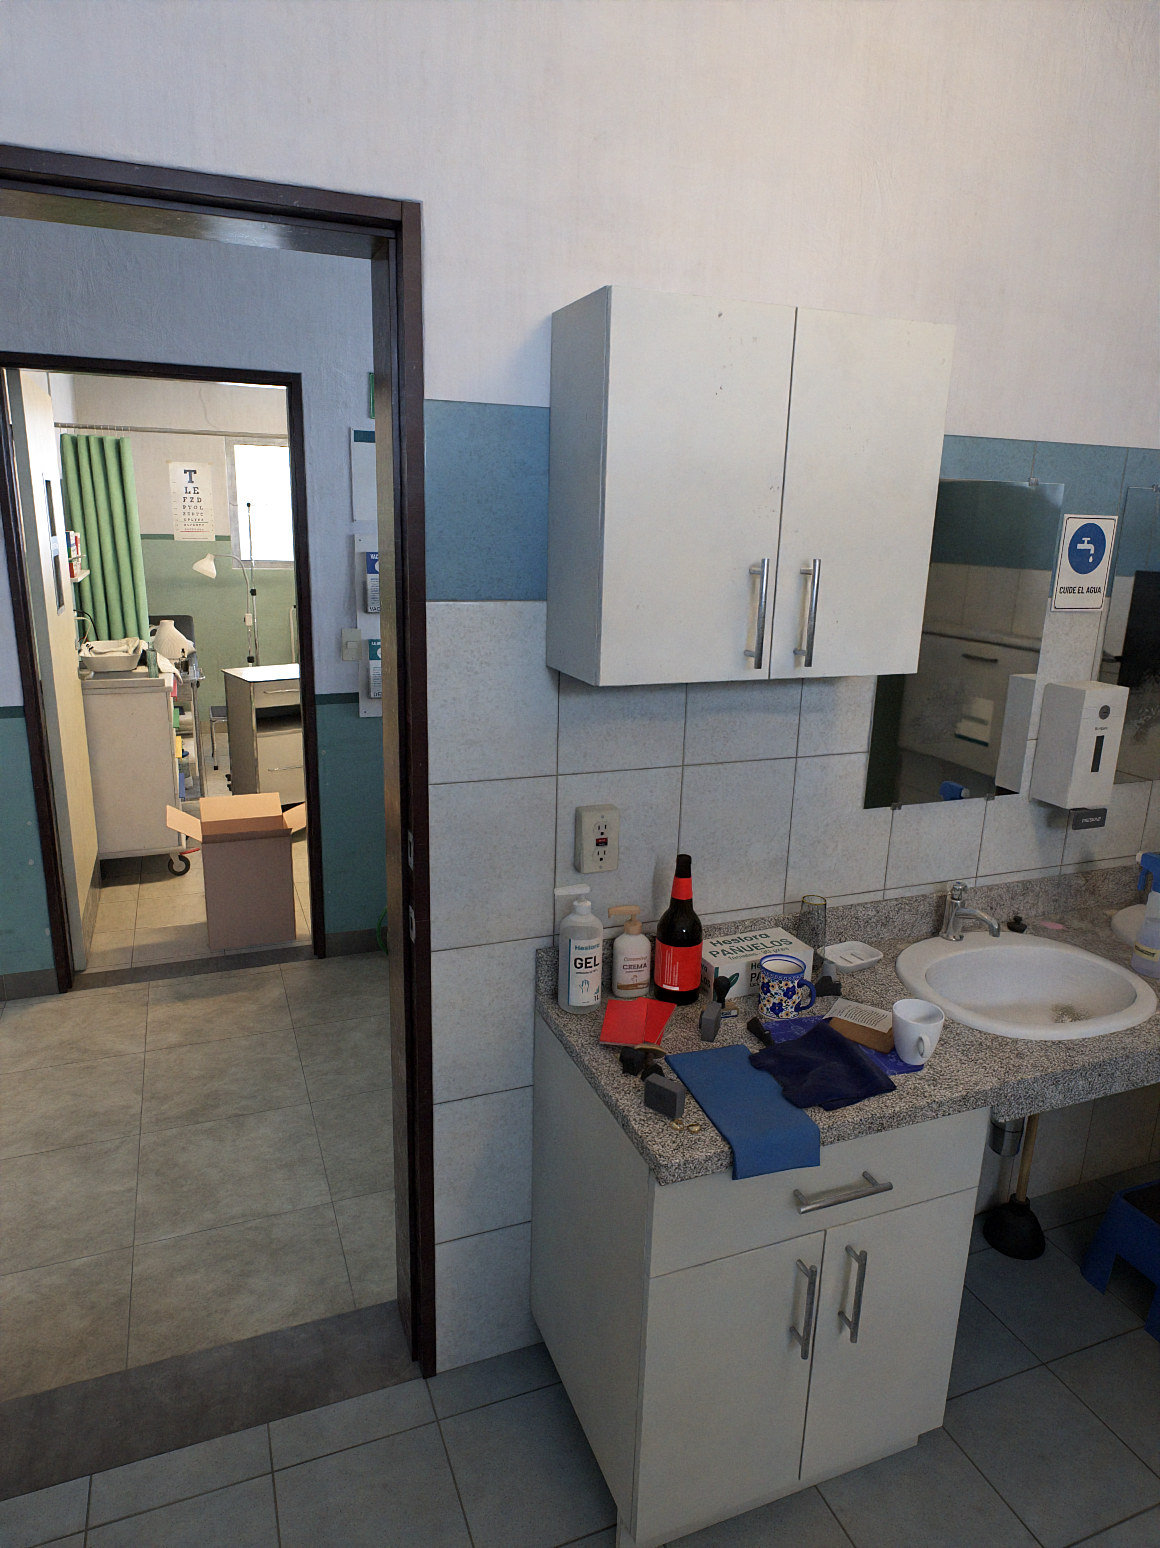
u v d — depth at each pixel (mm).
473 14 1412
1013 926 2186
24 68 1243
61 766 3463
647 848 1866
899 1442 1843
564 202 1522
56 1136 2708
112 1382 1953
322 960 3809
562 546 1581
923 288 1787
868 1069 1559
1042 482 1994
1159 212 1936
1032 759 2174
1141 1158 2692
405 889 1754
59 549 3811
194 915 4197
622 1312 1545
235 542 7399
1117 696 2065
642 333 1375
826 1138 1470
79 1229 2363
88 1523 1682
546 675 1704
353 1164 2624
